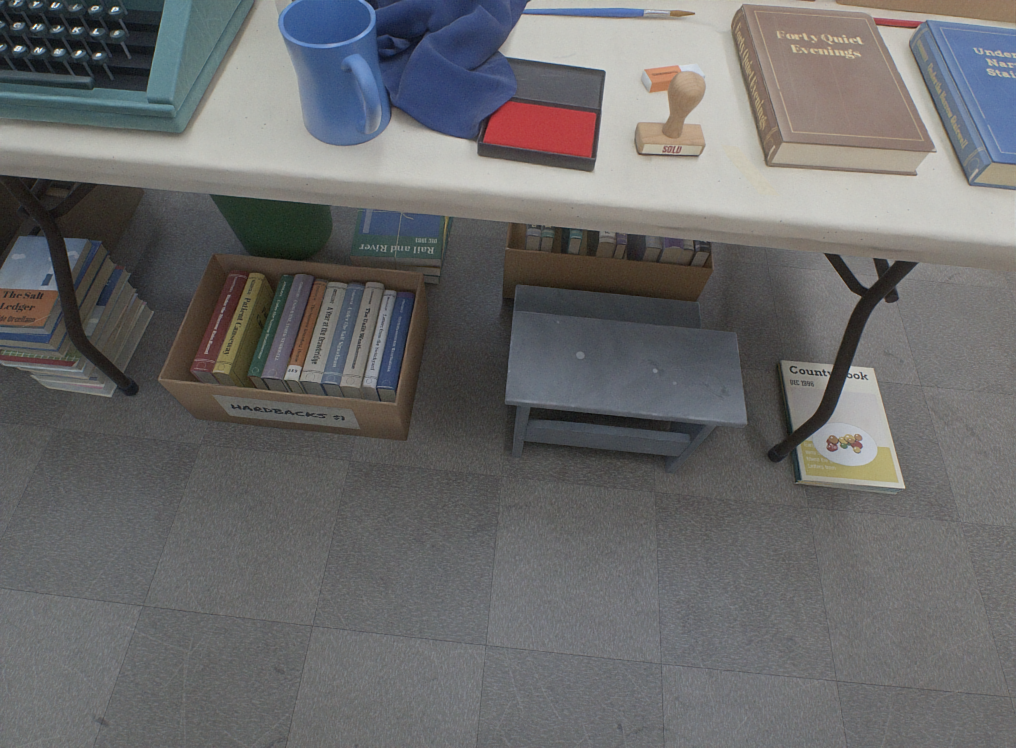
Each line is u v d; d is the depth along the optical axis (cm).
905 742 95.9
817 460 117.0
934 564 110.5
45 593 102.2
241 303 115.1
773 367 130.9
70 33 52.1
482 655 100.2
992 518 115.4
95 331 113.4
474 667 99.3
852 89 57.0
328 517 110.9
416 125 56.5
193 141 54.3
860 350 134.0
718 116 58.8
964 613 106.3
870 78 58.0
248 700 95.5
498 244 145.5
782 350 133.2
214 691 96.0
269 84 58.7
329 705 95.7
